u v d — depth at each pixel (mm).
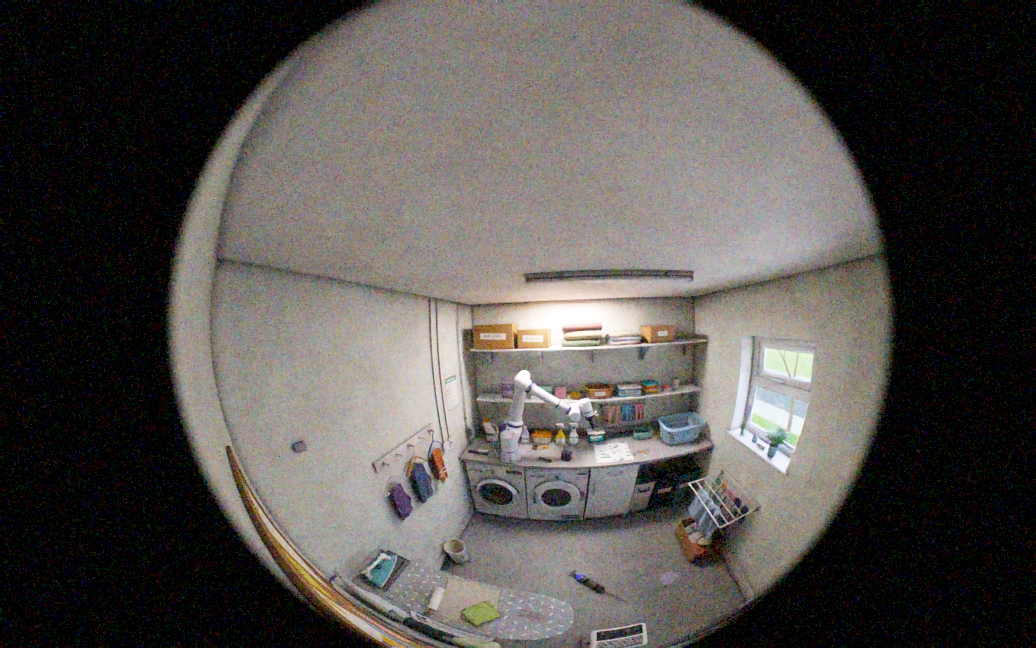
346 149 151
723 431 1312
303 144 95
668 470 1786
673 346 2090
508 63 96
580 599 600
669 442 1658
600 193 355
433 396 1561
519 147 236
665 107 128
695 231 464
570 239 606
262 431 261
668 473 1765
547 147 237
